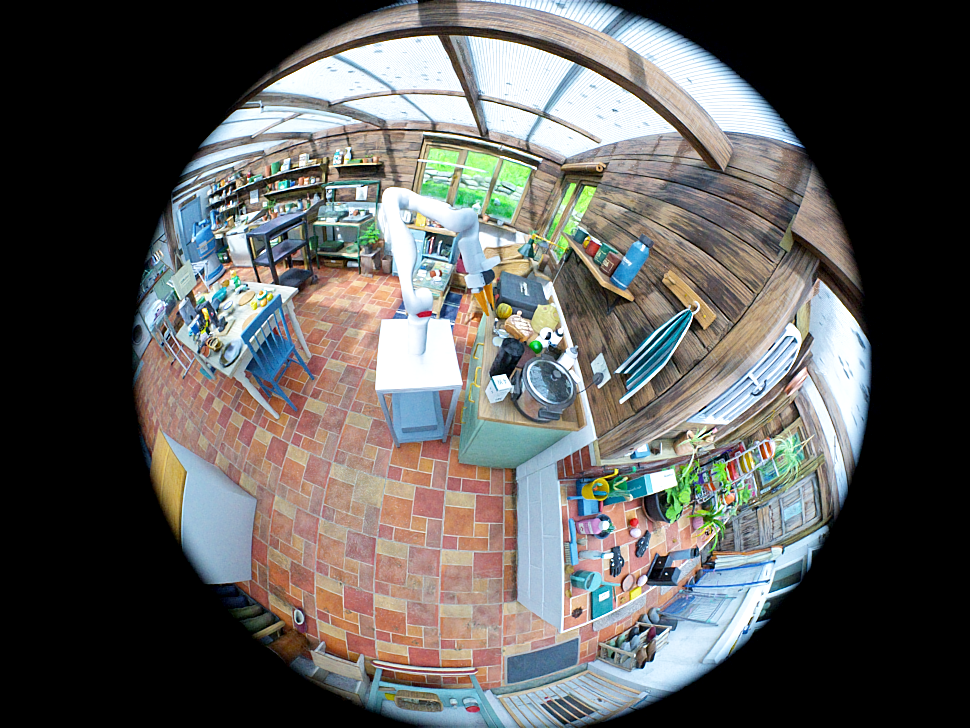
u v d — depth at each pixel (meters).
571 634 0.651
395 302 2.378
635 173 0.716
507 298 1.265
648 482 0.779
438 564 0.957
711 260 0.396
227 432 0.682
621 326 0.837
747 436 1.440
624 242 0.852
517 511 1.370
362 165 1.661
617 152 0.844
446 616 0.683
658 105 0.161
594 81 0.290
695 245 0.457
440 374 0.944
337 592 0.516
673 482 0.813
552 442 1.124
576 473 0.919
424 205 0.536
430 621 0.620
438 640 0.509
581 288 1.228
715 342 0.396
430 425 1.377
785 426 0.870
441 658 0.380
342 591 0.542
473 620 0.701
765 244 0.186
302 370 1.423
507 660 0.442
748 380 0.500
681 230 0.504
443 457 1.491
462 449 1.287
